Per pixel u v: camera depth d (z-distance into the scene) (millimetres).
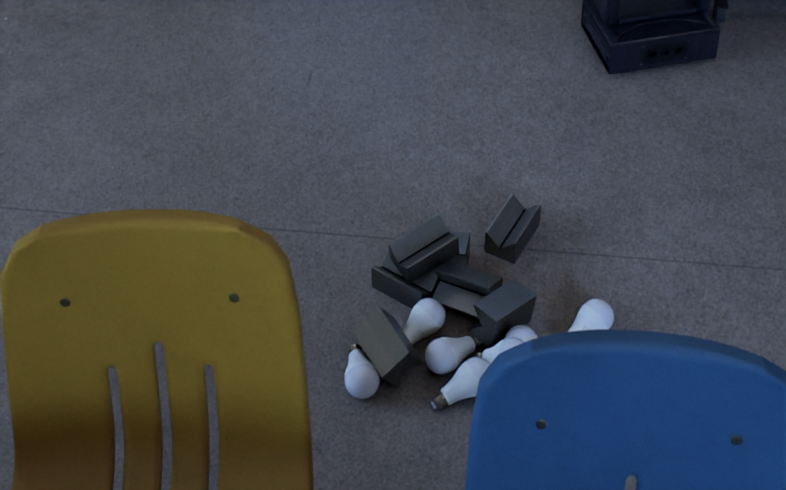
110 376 2280
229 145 2810
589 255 2497
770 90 2918
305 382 1574
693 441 1370
